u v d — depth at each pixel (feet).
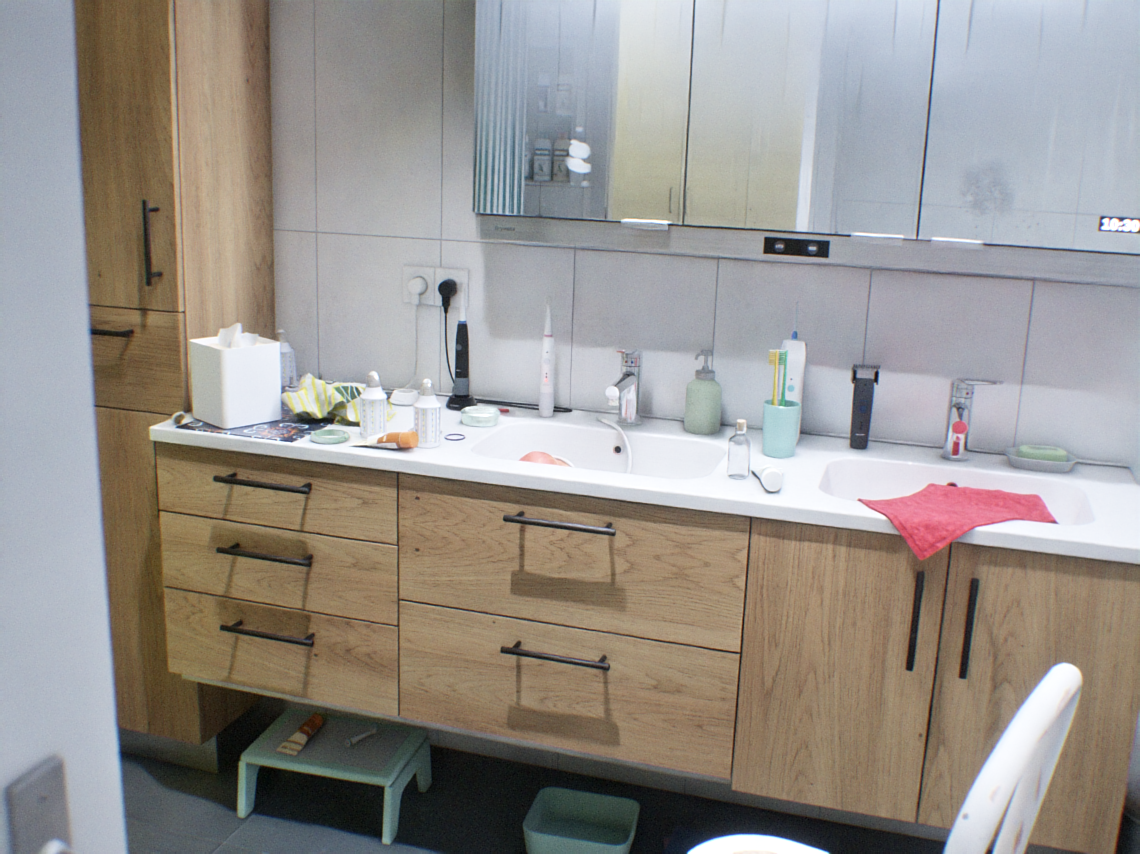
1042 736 3.862
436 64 8.118
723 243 7.322
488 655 7.174
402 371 8.709
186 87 7.594
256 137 8.430
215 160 7.988
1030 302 7.307
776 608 6.559
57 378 2.027
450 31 8.038
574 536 6.830
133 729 8.718
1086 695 6.148
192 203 7.795
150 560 8.319
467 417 7.781
